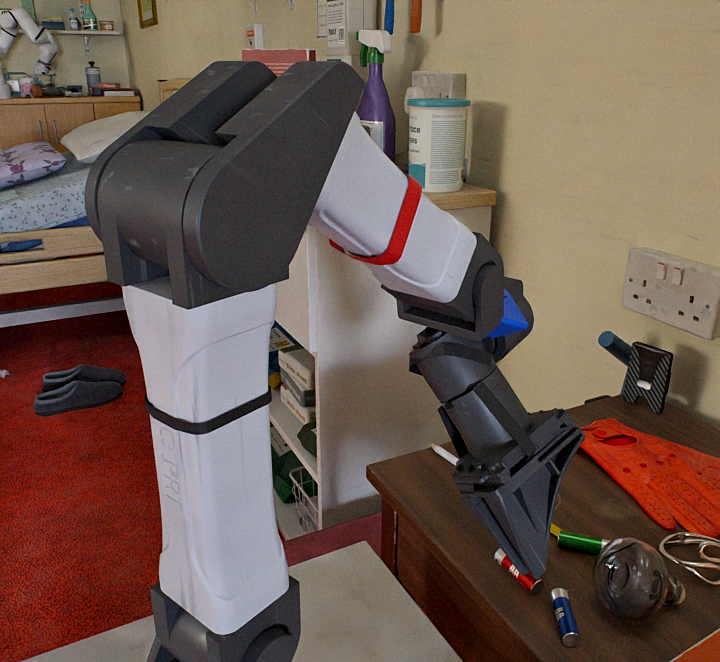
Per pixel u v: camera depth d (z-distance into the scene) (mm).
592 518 675
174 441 342
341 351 1141
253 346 339
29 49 4243
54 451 1950
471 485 541
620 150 944
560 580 594
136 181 301
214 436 337
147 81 3972
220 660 369
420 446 1298
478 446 544
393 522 756
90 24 4196
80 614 1374
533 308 1167
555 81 1034
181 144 309
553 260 1103
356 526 1166
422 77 1304
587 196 1014
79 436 2029
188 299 293
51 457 1920
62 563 1514
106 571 1491
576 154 1020
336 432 1194
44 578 1470
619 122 938
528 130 1106
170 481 355
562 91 1025
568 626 526
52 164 2391
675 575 600
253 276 303
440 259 456
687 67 832
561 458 551
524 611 560
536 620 551
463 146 1146
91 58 4415
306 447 1307
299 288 1110
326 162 322
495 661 610
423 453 786
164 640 411
